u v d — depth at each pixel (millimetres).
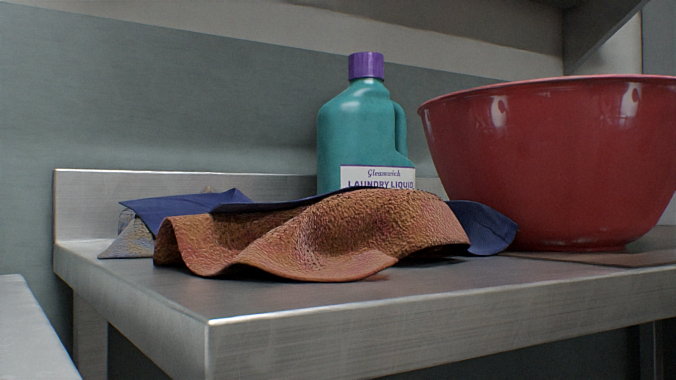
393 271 413
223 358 246
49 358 295
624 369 1465
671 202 1107
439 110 559
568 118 477
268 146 946
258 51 939
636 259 463
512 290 342
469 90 515
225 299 296
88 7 803
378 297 298
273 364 258
